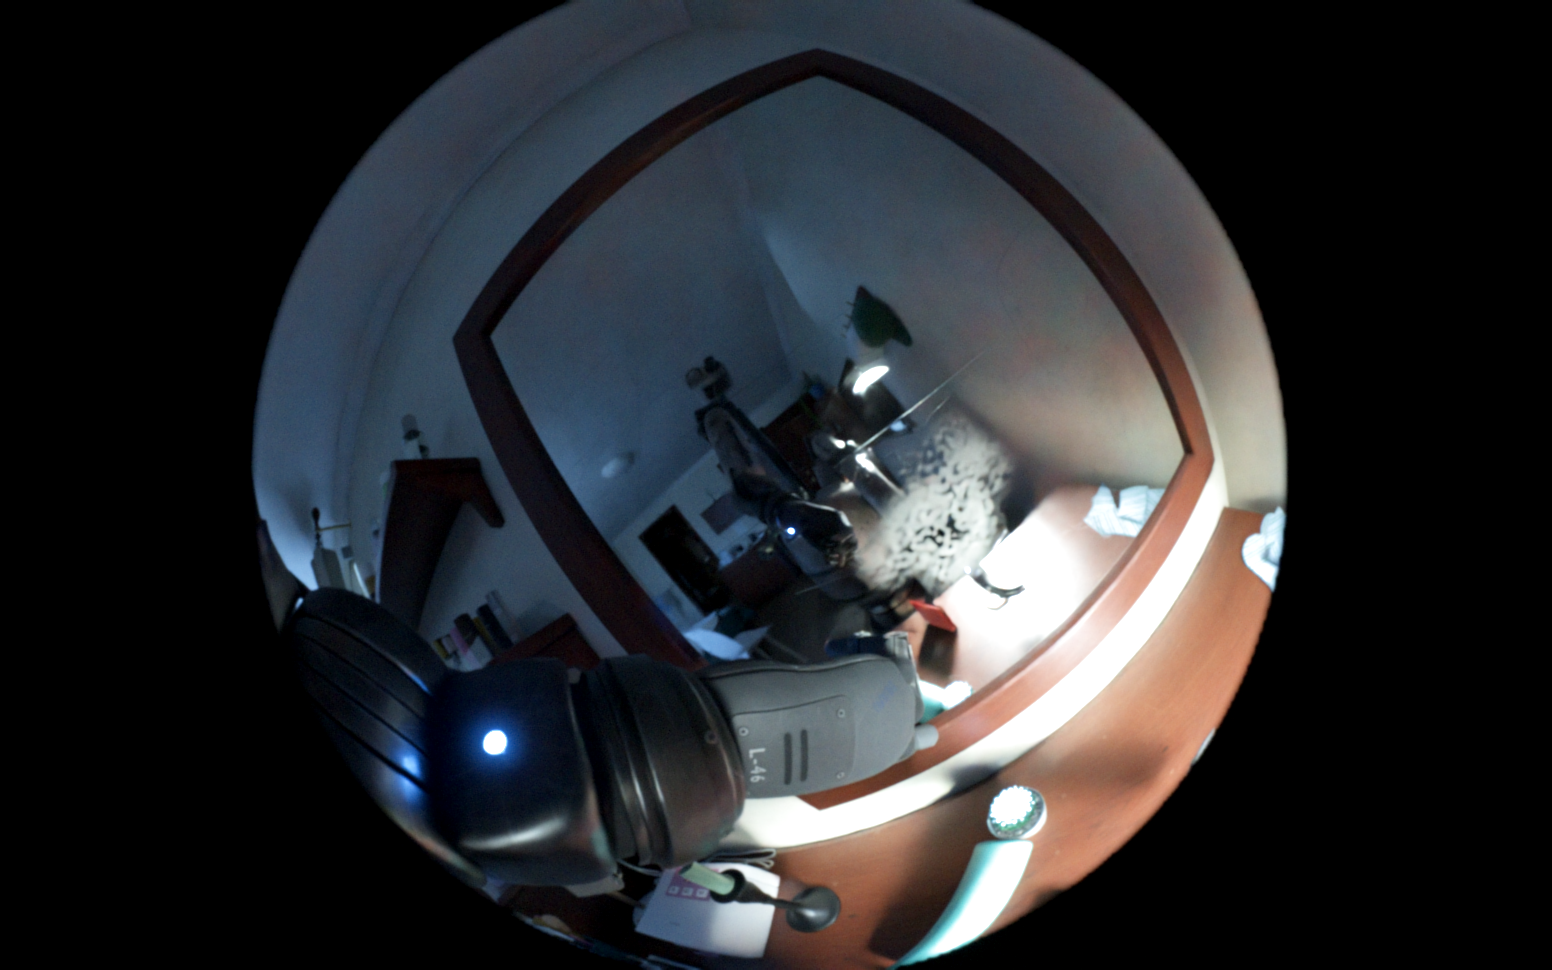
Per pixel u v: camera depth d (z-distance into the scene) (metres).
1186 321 0.148
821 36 0.192
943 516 0.238
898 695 0.086
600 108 0.275
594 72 0.263
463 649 0.247
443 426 0.345
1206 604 0.124
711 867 0.239
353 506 0.505
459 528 0.349
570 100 0.286
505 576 0.334
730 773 0.051
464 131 0.199
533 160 0.300
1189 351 0.167
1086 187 0.169
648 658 0.073
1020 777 0.205
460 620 0.243
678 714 0.055
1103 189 0.147
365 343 0.375
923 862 0.168
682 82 0.252
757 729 0.069
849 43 0.188
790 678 0.084
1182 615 0.160
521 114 0.269
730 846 0.323
